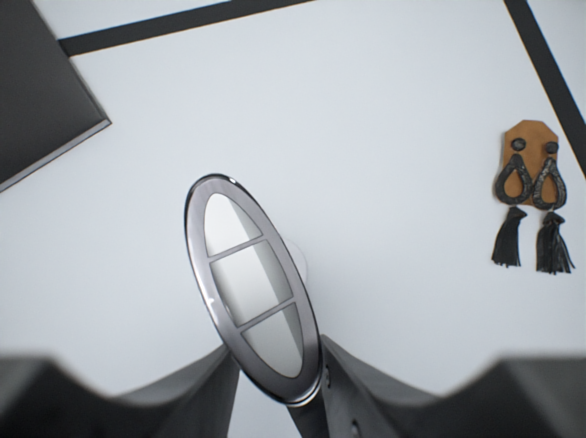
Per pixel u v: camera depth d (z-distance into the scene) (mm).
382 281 250
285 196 264
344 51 290
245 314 111
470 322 244
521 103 279
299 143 273
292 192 265
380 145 272
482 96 280
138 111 280
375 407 59
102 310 248
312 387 108
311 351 114
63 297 250
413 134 274
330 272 252
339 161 270
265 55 290
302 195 264
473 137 273
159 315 247
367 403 64
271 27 295
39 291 251
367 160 270
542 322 244
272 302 116
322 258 254
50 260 255
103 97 283
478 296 248
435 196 263
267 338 110
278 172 268
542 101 279
